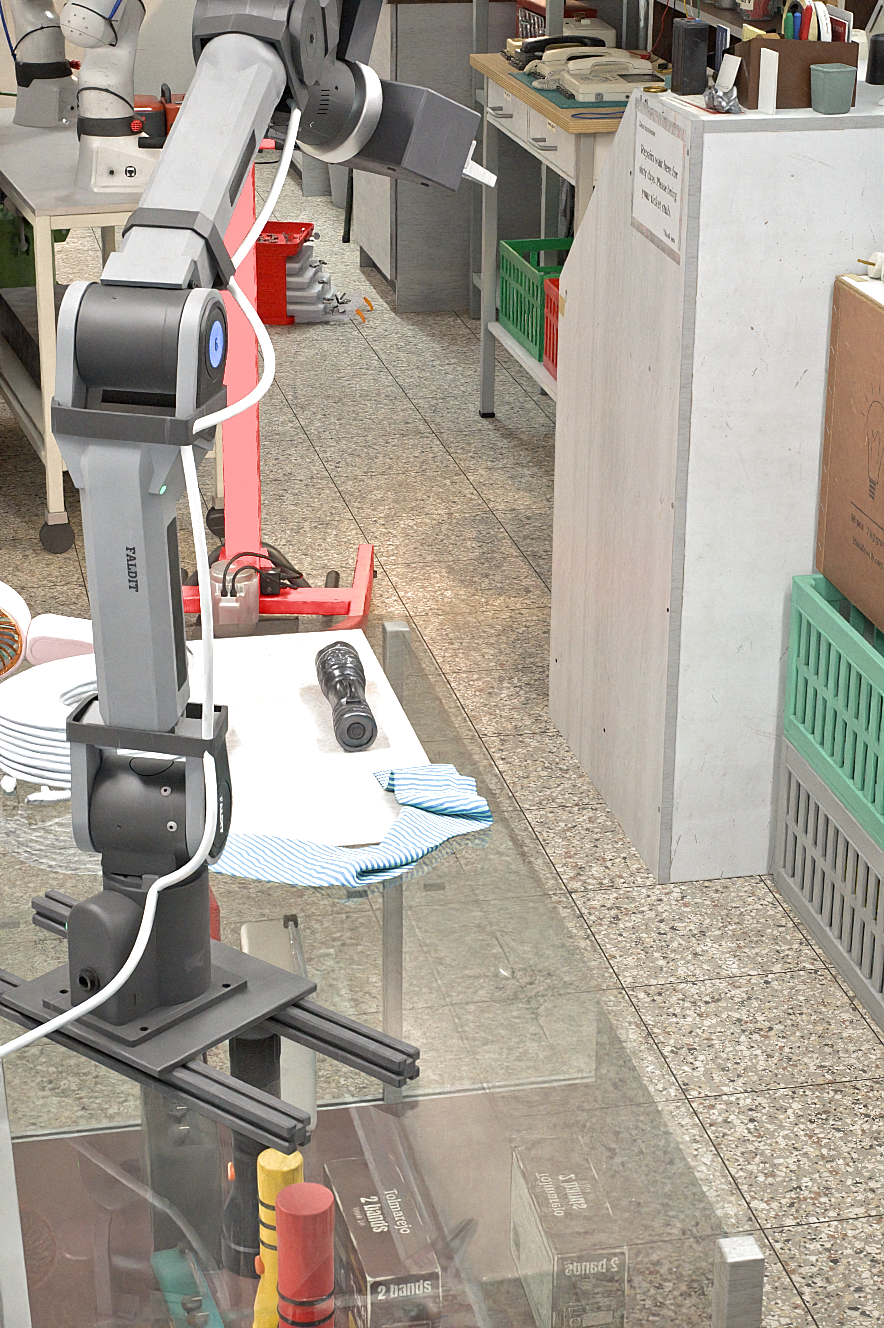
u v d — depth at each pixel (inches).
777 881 152.81
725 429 144.05
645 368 148.84
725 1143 127.35
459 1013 139.16
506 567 206.04
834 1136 128.03
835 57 140.20
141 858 60.39
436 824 73.13
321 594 190.00
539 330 227.57
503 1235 119.85
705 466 144.62
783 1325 113.63
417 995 140.97
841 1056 135.27
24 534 212.59
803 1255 118.57
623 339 152.92
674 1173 124.82
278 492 223.59
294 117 63.24
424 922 148.99
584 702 167.93
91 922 60.02
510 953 145.56
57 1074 132.92
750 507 146.13
